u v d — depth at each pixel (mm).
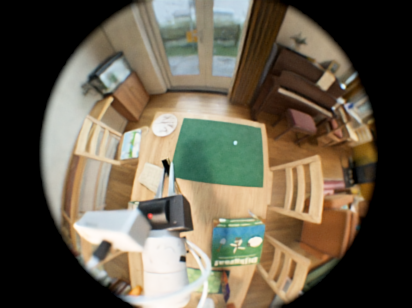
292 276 667
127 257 821
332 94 704
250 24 521
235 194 525
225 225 417
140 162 577
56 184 360
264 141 629
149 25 602
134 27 511
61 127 415
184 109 1633
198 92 1778
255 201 510
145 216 124
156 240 100
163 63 1295
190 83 1756
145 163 539
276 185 1238
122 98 1049
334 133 979
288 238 960
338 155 1390
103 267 621
